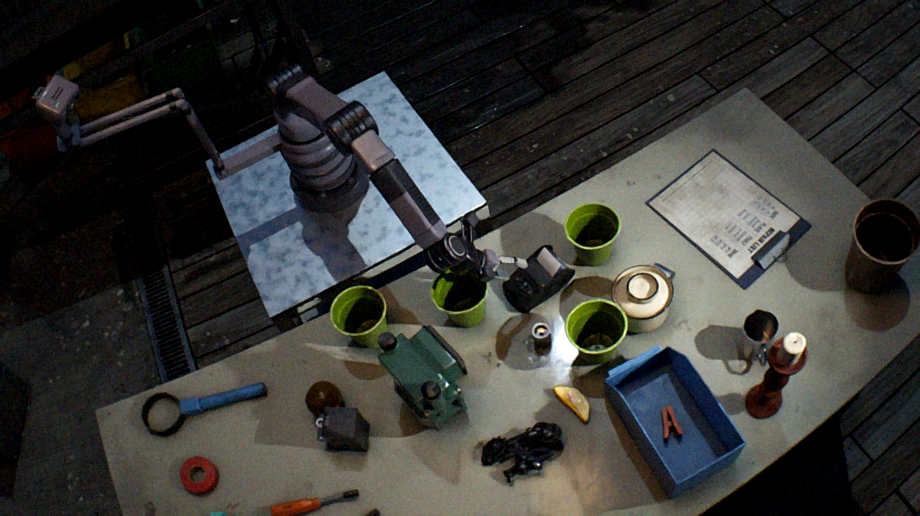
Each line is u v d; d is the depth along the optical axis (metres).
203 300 2.594
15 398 2.211
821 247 1.415
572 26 3.409
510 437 1.253
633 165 1.694
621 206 1.614
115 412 1.381
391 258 1.676
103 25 2.822
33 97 1.331
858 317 1.266
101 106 3.303
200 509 1.191
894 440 1.682
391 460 1.250
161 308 2.602
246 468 1.263
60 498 1.945
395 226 1.728
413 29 3.595
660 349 1.269
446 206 1.748
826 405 1.146
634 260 1.502
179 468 1.268
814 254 1.407
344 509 1.178
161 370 2.372
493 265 1.345
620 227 1.446
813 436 1.794
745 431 1.156
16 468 2.032
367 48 3.549
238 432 1.329
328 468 1.250
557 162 2.829
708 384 1.251
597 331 1.382
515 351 1.394
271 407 1.369
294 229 1.769
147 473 1.259
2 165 3.351
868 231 1.346
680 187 1.614
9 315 2.617
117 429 1.346
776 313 1.329
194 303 2.588
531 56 3.305
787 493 1.676
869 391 1.844
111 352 2.447
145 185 3.108
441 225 1.289
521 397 1.314
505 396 1.321
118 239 2.882
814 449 1.759
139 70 3.659
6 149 3.148
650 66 3.123
